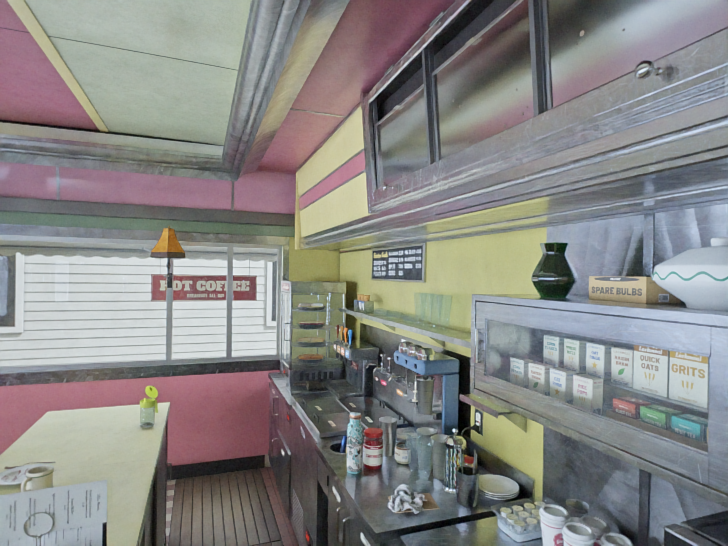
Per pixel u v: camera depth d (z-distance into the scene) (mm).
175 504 3525
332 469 2119
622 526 1460
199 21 1959
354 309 3501
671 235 1321
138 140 3641
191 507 3484
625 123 938
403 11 1569
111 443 2281
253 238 4167
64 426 2517
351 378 3640
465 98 1475
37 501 1093
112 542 1452
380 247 3434
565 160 1091
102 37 2121
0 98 2912
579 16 1030
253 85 2062
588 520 1481
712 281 930
